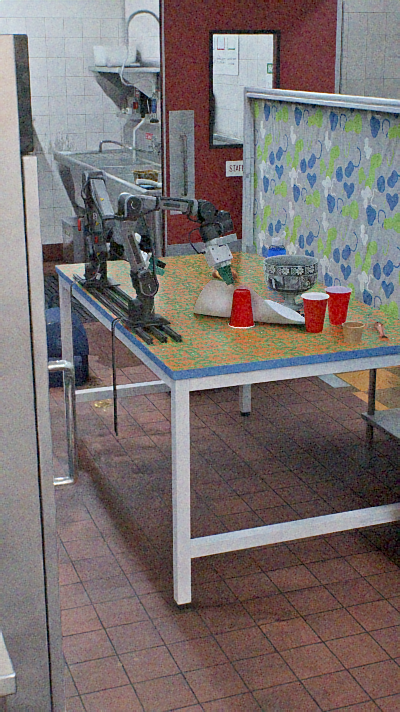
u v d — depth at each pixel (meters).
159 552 3.604
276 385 5.387
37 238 1.790
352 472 4.279
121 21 8.226
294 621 3.168
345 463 4.372
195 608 3.244
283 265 3.758
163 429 4.771
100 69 7.799
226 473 4.274
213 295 3.498
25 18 7.962
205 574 3.454
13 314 1.808
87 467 4.341
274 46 4.950
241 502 4.000
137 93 7.790
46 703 2.054
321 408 5.040
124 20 8.233
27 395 1.859
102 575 3.450
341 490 4.105
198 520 3.849
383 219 3.571
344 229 3.853
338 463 4.372
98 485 4.160
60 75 8.176
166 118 4.813
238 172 5.032
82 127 8.352
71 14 8.075
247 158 4.588
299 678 2.882
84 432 4.738
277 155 4.356
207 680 2.874
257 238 4.659
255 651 3.012
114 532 3.755
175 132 4.848
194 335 3.354
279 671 2.914
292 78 5.009
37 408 1.878
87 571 3.477
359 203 3.722
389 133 3.473
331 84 5.100
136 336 3.345
